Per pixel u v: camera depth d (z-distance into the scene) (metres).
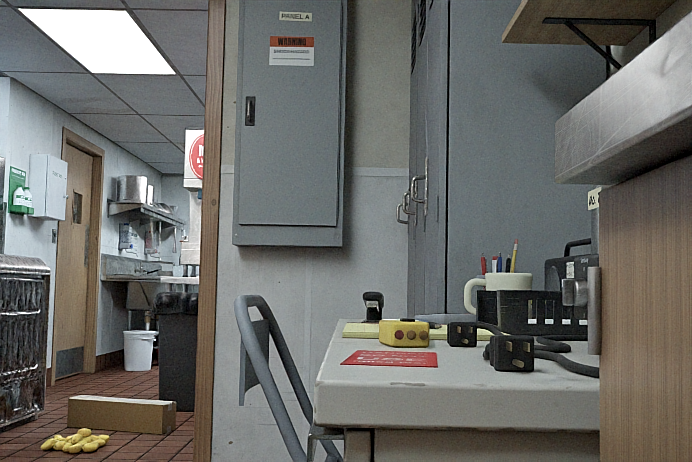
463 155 1.753
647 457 0.367
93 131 7.109
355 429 0.512
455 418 0.492
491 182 1.748
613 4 1.437
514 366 0.574
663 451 0.349
